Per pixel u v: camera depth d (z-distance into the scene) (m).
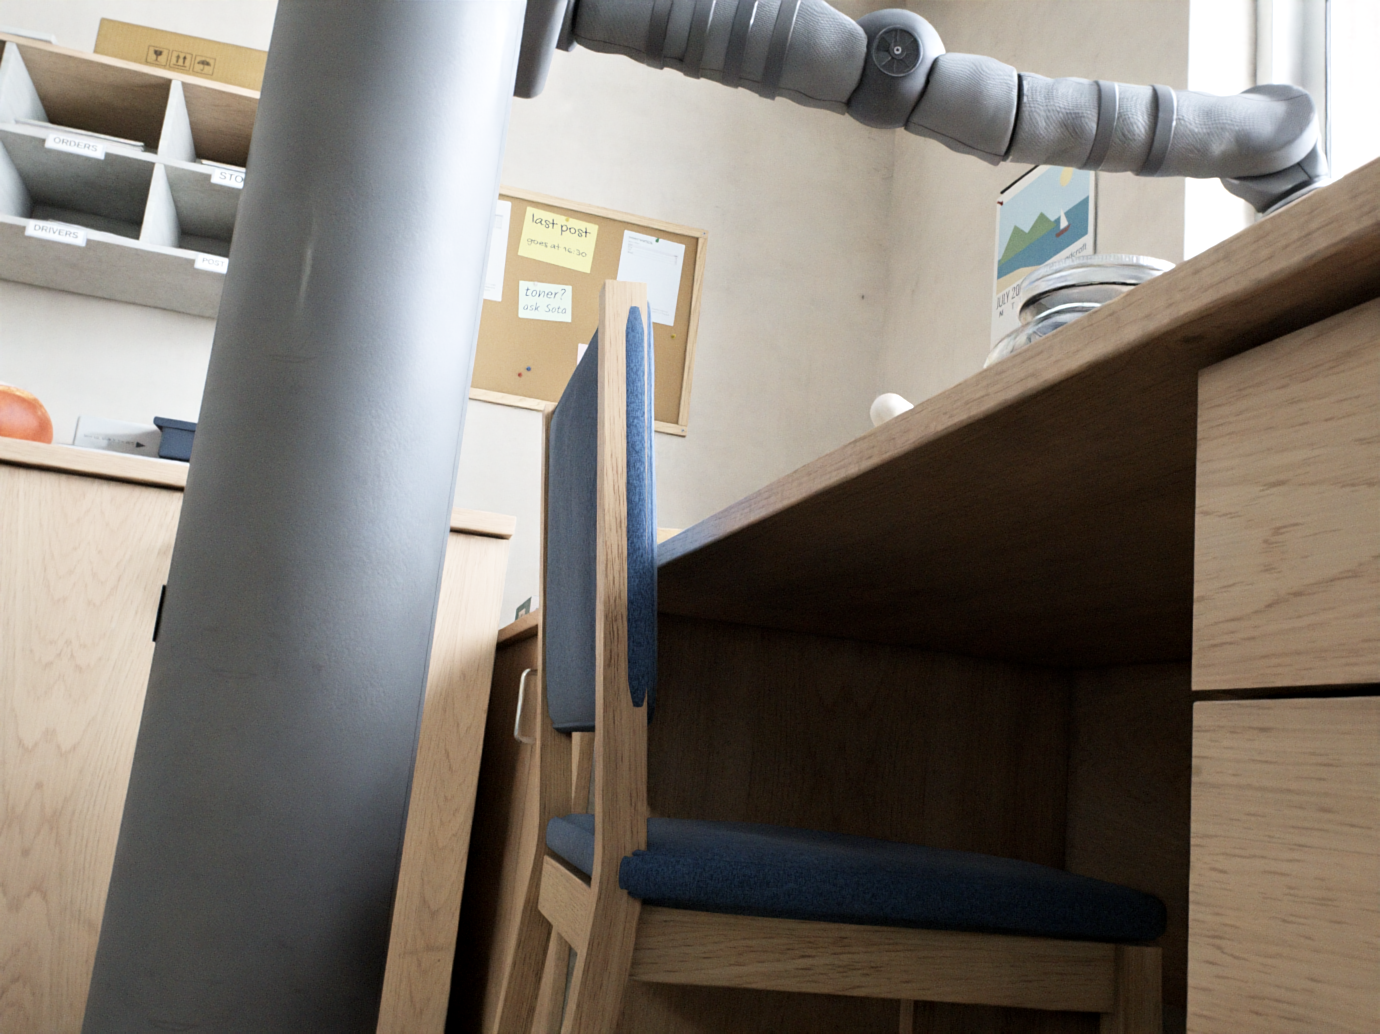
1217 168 1.060
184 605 0.652
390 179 0.693
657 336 2.532
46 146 1.958
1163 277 0.464
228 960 0.604
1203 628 0.451
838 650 1.521
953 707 1.552
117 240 1.968
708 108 2.662
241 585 0.641
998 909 0.968
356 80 0.698
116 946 0.620
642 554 0.964
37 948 1.603
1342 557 0.393
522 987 1.259
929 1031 1.355
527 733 1.843
